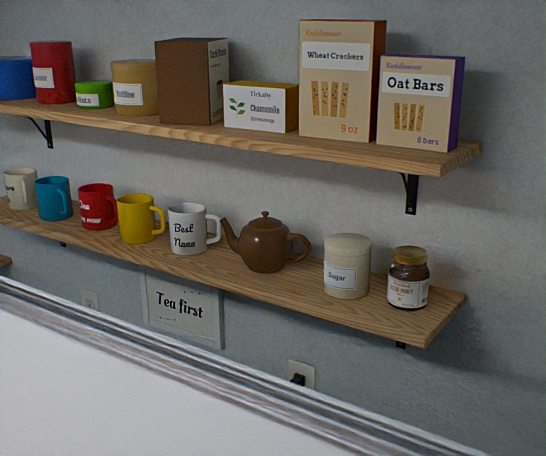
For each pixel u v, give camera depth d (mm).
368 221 1254
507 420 1215
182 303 1603
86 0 1497
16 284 657
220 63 1248
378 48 1034
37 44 1420
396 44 1118
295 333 1445
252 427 521
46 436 714
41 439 722
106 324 578
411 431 434
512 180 1077
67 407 671
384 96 1027
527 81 1018
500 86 1043
